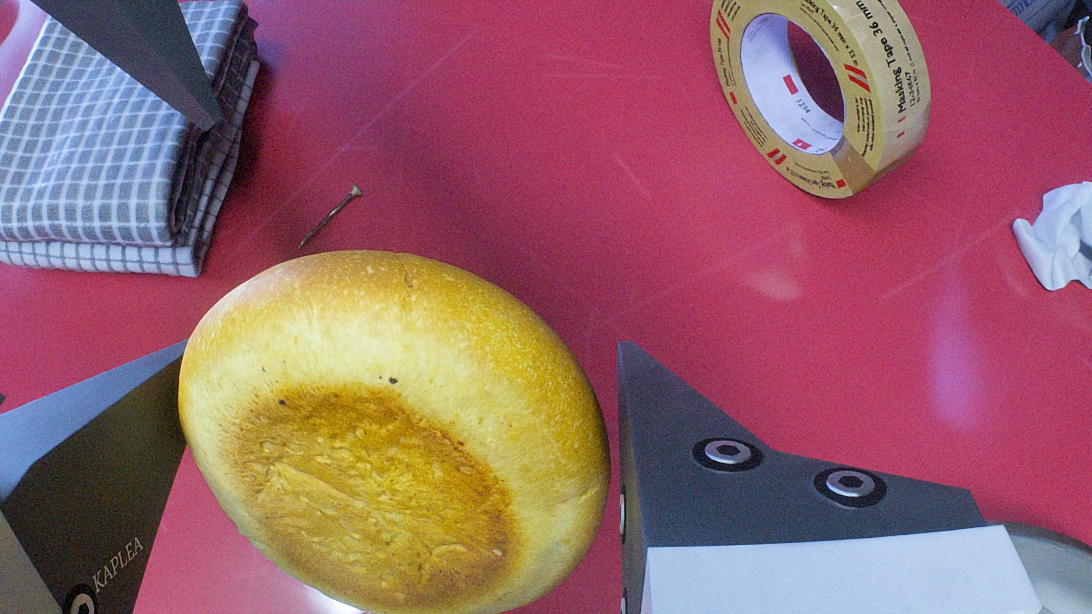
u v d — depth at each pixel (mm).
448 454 105
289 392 103
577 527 115
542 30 484
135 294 410
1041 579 295
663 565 67
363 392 101
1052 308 384
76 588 87
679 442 91
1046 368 368
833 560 65
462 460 105
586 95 458
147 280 413
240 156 449
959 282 394
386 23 493
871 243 407
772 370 377
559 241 414
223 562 342
